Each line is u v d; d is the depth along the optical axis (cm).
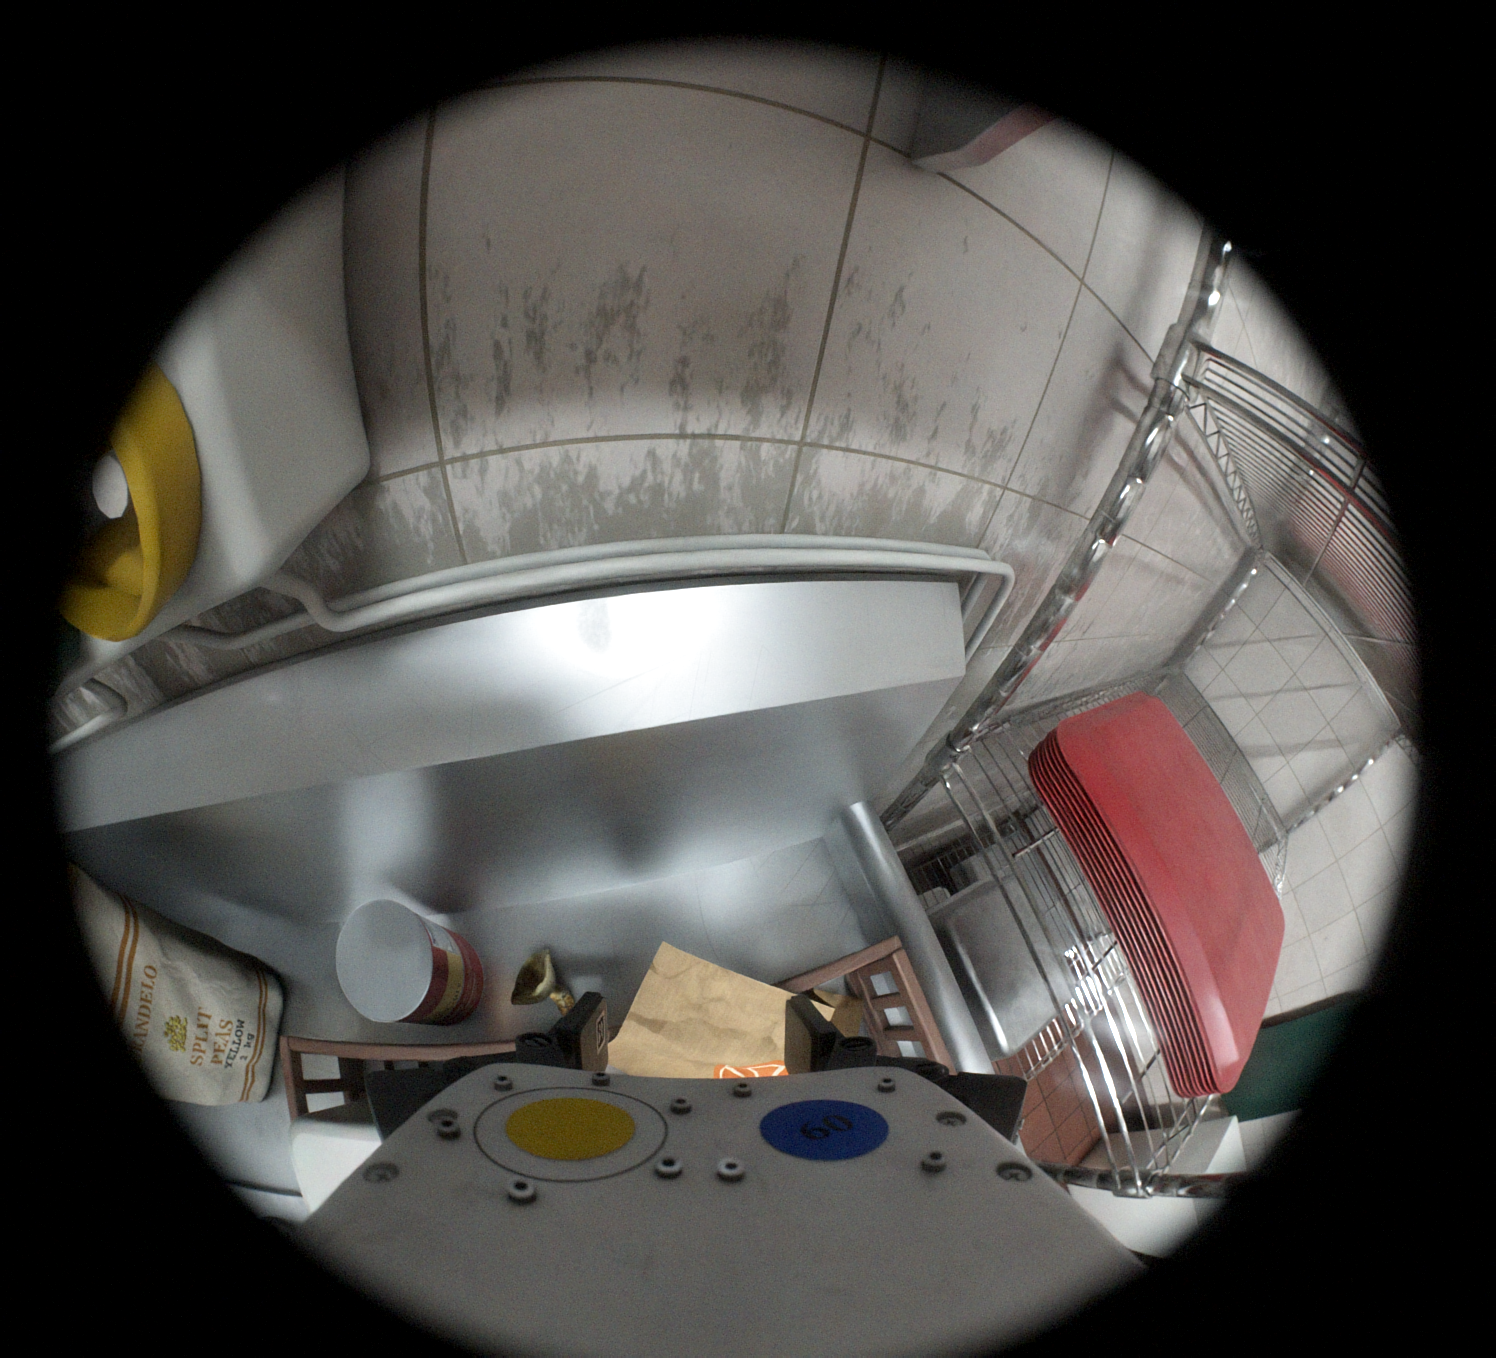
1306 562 18.7
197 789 10.7
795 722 23.5
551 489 14.4
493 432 11.7
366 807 16.9
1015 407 15.9
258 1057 13.0
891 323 11.9
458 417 10.6
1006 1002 46.7
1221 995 14.3
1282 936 16.5
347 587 13.2
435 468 11.7
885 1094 5.4
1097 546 19.6
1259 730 48.1
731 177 6.1
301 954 23.4
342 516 10.9
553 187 5.0
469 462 12.1
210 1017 9.7
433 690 16.2
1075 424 17.1
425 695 16.0
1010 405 15.8
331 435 6.6
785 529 19.7
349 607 12.5
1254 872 22.6
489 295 7.5
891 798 59.3
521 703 17.6
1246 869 22.8
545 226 6.2
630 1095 5.5
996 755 64.0
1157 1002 19.5
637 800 24.8
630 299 9.4
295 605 12.2
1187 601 48.2
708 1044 21.2
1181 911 20.3
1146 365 12.8
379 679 15.1
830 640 22.2
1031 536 24.7
